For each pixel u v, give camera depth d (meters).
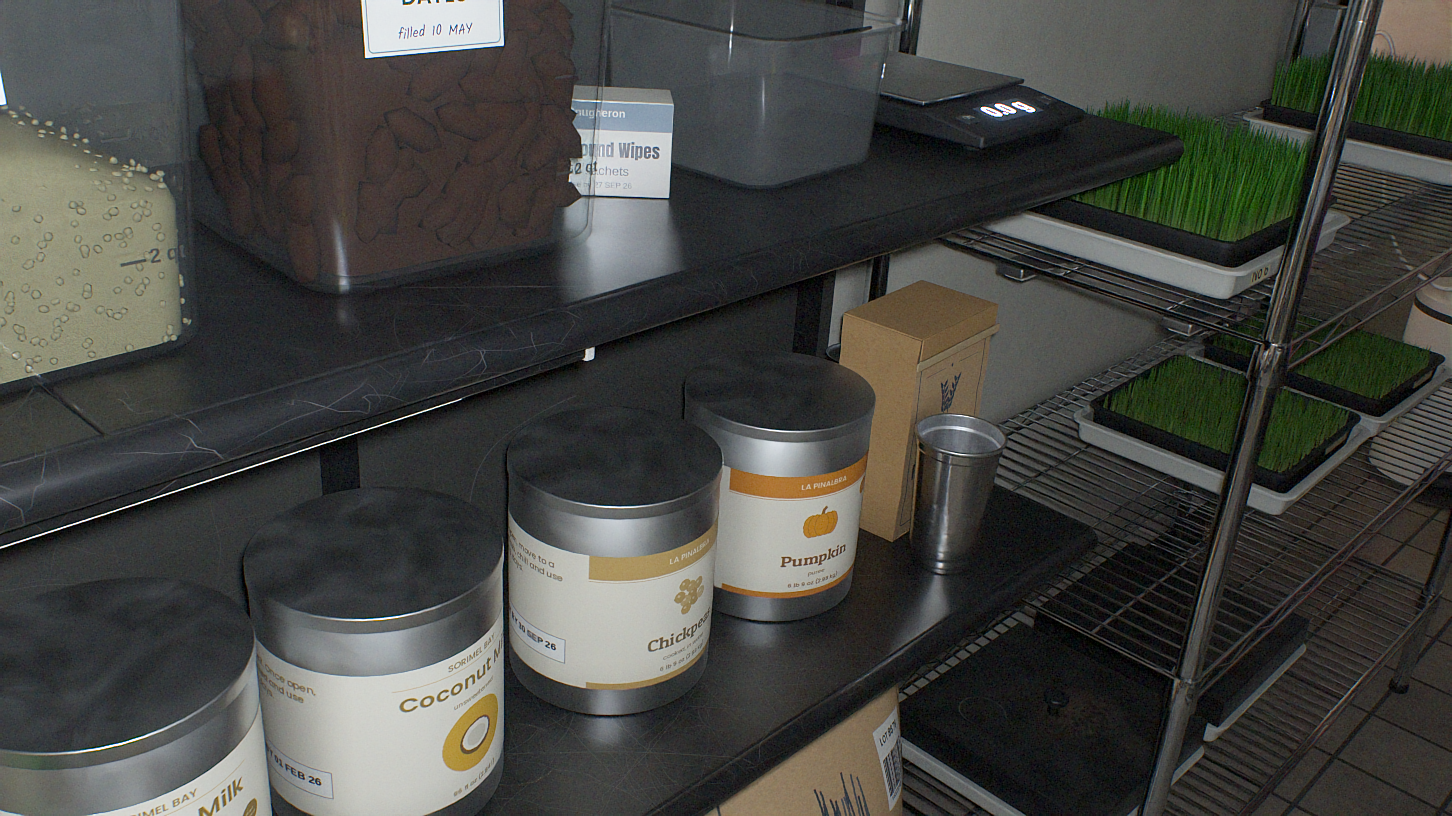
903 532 1.230
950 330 1.161
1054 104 1.089
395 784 0.812
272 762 0.835
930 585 1.155
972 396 1.250
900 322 1.162
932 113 1.008
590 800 0.888
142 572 0.940
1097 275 1.900
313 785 0.814
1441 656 2.355
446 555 0.822
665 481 0.926
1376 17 1.037
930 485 1.137
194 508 0.952
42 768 0.644
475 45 0.638
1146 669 1.804
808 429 1.015
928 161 0.967
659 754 0.934
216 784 0.703
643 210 0.814
